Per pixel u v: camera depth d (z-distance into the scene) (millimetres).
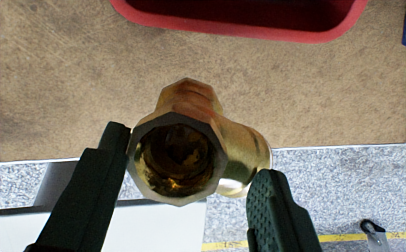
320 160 1595
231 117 285
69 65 238
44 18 219
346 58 268
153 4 203
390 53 272
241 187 177
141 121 134
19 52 229
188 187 143
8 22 218
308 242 127
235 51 250
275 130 301
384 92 294
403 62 279
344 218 1882
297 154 1551
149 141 146
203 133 130
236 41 246
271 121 294
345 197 1779
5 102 248
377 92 292
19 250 385
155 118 128
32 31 222
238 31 210
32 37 224
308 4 234
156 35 234
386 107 304
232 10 217
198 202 387
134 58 242
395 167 1692
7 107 251
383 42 265
